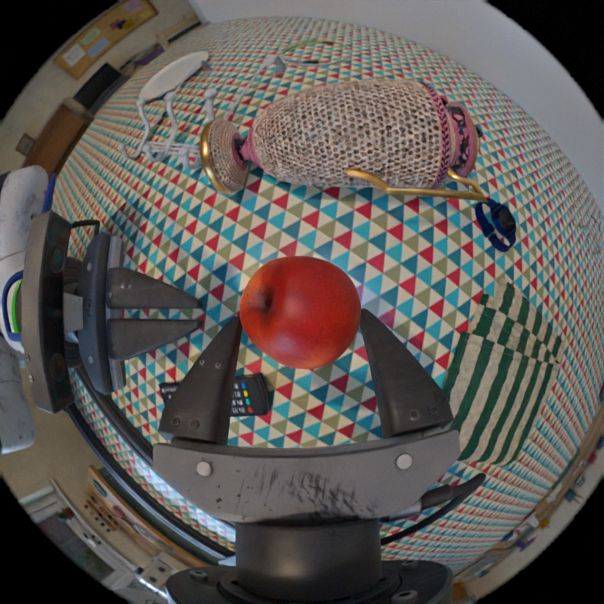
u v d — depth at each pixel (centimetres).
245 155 23.5
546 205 23.1
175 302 13.4
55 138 51.4
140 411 30.9
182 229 30.8
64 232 9.2
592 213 19.4
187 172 31.4
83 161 38.4
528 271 23.9
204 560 49.4
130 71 64.7
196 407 8.9
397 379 9.6
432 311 26.1
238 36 34.0
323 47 30.0
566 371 21.1
